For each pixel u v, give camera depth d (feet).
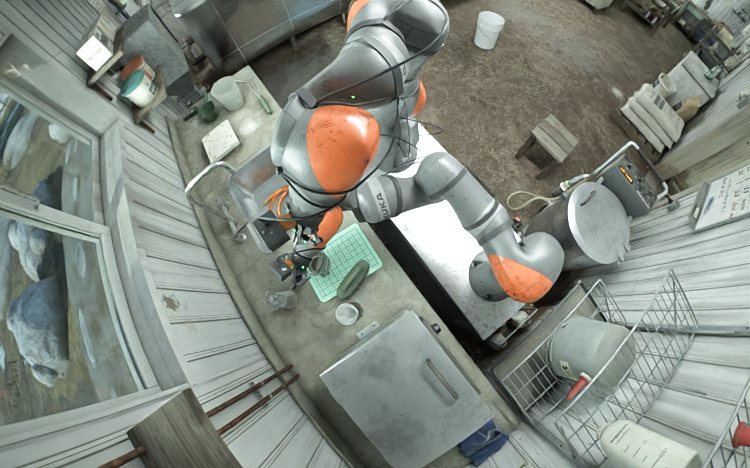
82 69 1.703
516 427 2.819
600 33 8.589
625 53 8.270
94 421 0.700
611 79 7.747
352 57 1.145
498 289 2.975
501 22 7.126
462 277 3.547
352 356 2.368
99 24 1.585
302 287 3.350
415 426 2.182
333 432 2.820
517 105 7.352
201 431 0.855
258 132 3.968
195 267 2.704
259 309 3.298
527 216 6.489
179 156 3.714
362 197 2.379
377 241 3.454
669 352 1.780
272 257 3.458
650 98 5.545
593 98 7.458
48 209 1.167
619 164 3.527
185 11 4.311
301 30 7.346
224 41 5.831
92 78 1.731
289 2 5.992
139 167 2.479
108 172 2.096
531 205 6.555
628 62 8.100
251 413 1.987
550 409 2.542
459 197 2.300
